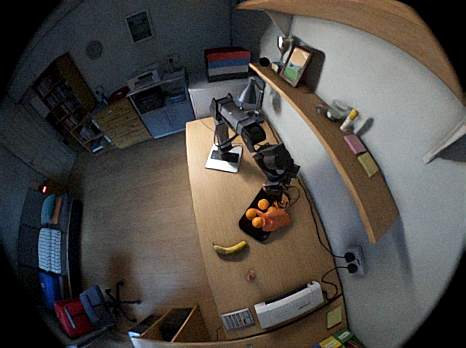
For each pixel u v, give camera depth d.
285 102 0.801
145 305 0.855
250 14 0.673
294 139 0.833
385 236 0.271
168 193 1.557
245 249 0.628
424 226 0.120
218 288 0.524
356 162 0.319
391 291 0.163
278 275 0.550
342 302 0.402
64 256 0.690
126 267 1.063
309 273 0.537
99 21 0.444
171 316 0.682
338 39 0.260
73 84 0.762
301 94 0.498
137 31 0.824
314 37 0.353
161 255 1.189
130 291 0.914
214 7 0.863
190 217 1.417
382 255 0.267
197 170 0.863
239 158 0.889
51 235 0.645
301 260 0.580
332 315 0.366
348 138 0.356
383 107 0.232
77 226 1.137
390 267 0.213
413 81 0.099
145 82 1.194
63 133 2.707
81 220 1.273
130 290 0.921
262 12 0.542
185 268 1.137
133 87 1.201
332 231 0.597
